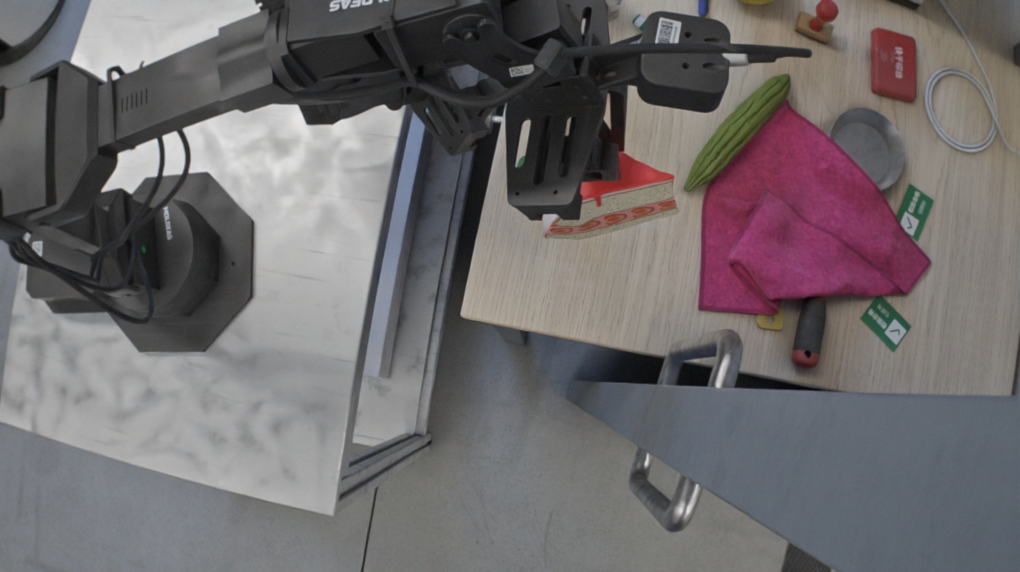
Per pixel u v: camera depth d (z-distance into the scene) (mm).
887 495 144
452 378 1679
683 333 886
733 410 289
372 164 866
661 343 885
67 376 845
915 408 144
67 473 1657
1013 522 97
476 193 1713
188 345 840
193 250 777
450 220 1556
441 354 1683
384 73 405
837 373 882
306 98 451
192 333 841
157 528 1647
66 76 423
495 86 738
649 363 1682
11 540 1640
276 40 381
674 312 888
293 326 851
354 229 860
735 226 893
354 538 1649
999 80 916
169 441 839
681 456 354
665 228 896
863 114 894
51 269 501
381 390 1527
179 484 1657
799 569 1642
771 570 1642
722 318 888
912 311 888
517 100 483
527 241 895
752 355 884
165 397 844
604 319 888
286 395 844
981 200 901
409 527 1651
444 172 1563
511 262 893
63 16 1760
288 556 1644
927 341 885
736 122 869
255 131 870
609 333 886
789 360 884
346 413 843
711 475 290
